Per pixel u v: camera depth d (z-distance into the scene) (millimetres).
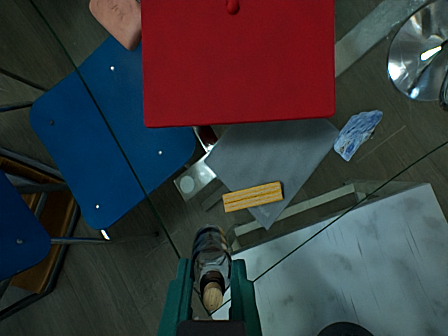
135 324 1233
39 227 646
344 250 582
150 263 1224
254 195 389
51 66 1303
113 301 1250
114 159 774
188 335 108
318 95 299
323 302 588
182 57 323
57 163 796
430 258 559
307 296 593
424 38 371
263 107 308
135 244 1236
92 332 1263
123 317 1242
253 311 162
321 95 298
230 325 113
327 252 588
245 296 172
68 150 792
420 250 561
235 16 314
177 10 324
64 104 790
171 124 324
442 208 1049
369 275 575
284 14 305
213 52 317
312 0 301
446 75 328
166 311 157
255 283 611
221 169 423
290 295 599
